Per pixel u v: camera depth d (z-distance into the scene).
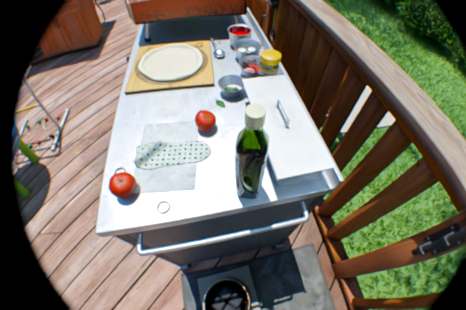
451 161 0.455
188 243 0.517
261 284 1.142
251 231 0.542
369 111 0.767
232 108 0.702
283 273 1.181
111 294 1.052
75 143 1.642
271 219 0.682
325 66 1.072
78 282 1.061
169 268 1.166
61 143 1.635
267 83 0.663
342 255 1.175
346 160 1.024
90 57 2.420
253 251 1.250
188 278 1.140
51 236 1.193
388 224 1.965
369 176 0.862
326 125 1.062
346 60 0.816
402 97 0.585
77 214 1.303
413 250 0.555
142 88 0.723
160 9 0.841
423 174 0.572
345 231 1.080
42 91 2.034
